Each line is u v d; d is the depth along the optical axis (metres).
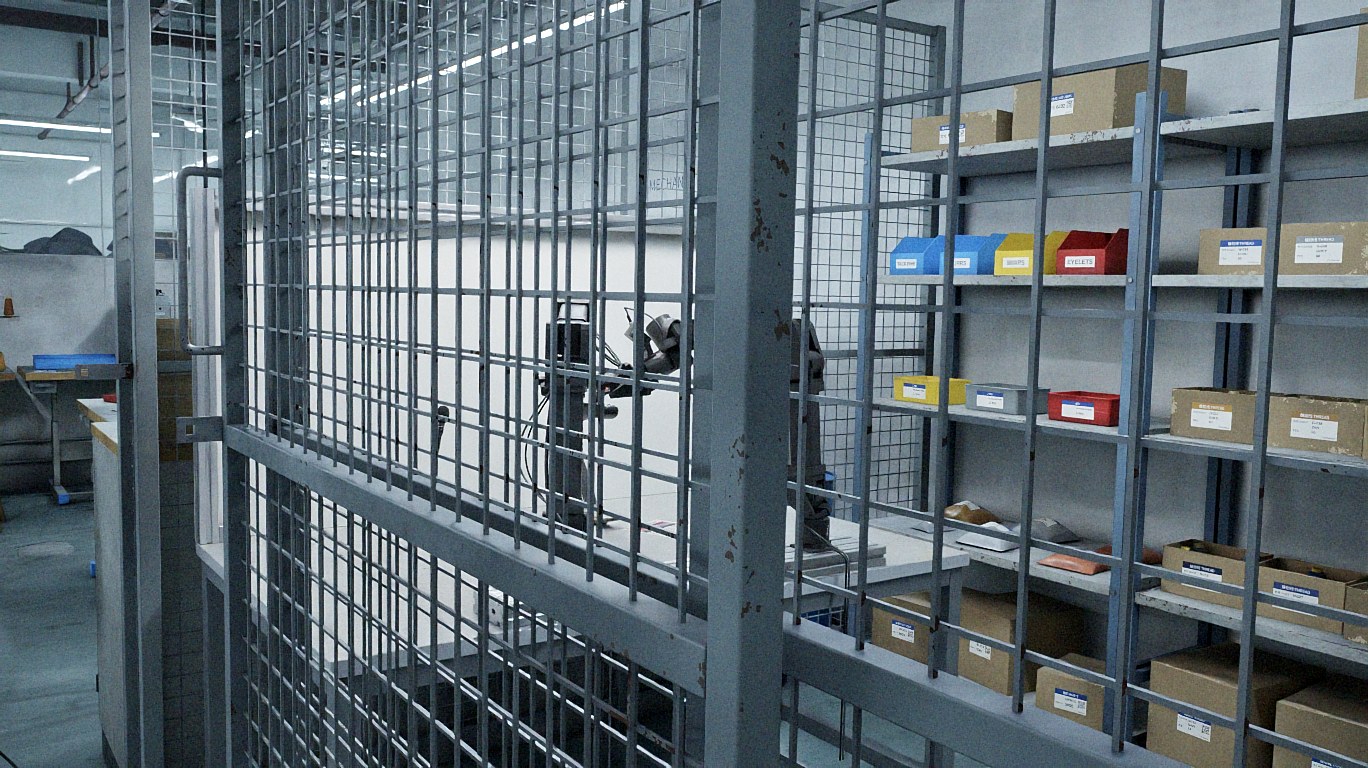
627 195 3.170
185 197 1.373
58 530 5.773
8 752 3.062
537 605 0.718
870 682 0.554
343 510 2.593
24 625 4.184
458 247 0.834
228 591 1.432
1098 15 3.413
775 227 0.534
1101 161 3.321
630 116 0.638
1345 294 2.851
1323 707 2.571
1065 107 3.069
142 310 2.280
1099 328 3.443
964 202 0.514
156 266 7.176
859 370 3.653
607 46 0.765
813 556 2.220
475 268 2.731
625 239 2.966
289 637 1.463
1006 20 3.696
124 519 2.503
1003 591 3.779
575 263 2.887
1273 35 0.396
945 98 3.922
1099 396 3.173
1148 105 0.433
